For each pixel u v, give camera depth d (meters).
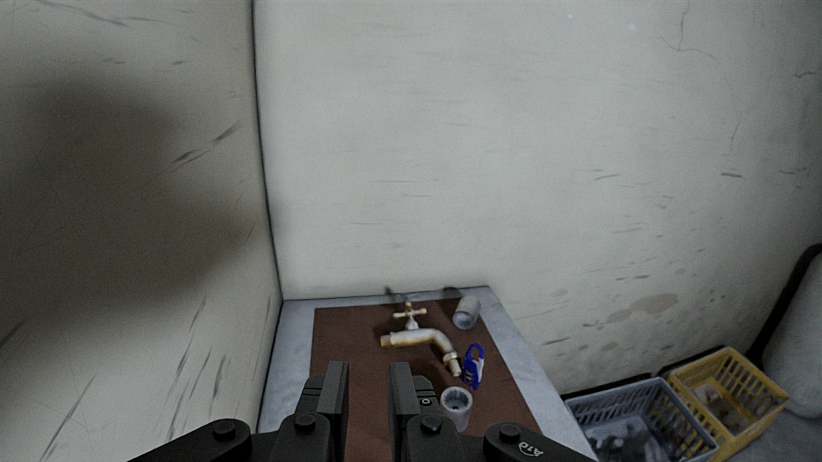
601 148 0.636
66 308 0.126
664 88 0.601
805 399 0.822
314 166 0.567
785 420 0.868
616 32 0.541
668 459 0.846
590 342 0.876
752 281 0.958
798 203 0.849
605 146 0.635
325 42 0.489
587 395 0.914
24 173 0.104
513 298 0.754
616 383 1.004
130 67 0.180
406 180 0.603
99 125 0.155
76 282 0.135
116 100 0.169
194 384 0.256
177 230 0.255
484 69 0.543
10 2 0.085
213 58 0.324
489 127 0.586
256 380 0.437
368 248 0.645
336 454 0.083
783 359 0.925
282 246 0.616
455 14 0.499
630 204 0.705
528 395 0.457
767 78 0.627
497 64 0.542
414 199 0.620
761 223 0.839
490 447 0.070
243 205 0.445
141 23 0.185
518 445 0.069
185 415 0.230
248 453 0.066
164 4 0.211
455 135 0.583
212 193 0.335
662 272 0.820
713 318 0.986
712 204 0.757
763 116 0.672
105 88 0.157
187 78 0.266
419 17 0.494
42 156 0.114
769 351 1.017
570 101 0.587
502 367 0.509
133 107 0.188
